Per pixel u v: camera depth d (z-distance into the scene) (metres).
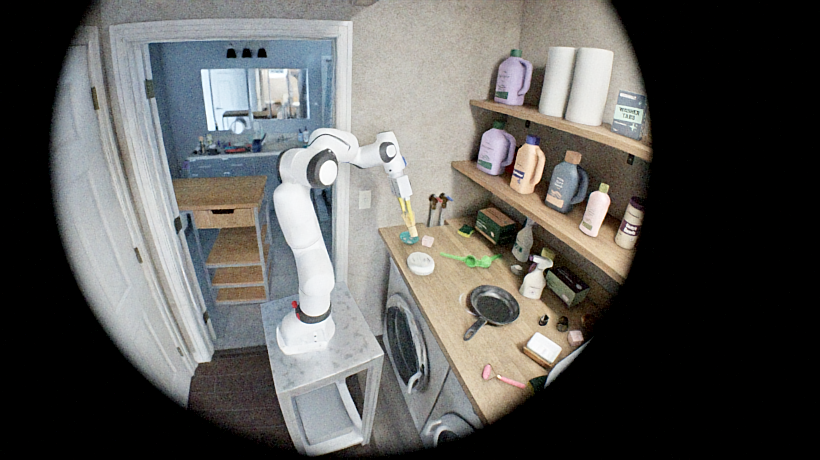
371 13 1.173
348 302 1.100
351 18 1.161
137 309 1.086
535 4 1.248
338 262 1.577
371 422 1.075
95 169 0.920
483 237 1.487
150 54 2.794
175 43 3.067
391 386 1.551
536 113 1.067
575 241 0.806
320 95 3.701
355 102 1.292
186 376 1.426
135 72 1.058
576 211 0.989
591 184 1.045
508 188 1.197
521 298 1.060
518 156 1.147
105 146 0.984
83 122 0.852
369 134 1.364
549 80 1.020
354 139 0.890
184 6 0.992
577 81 0.898
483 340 0.887
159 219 1.242
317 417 1.181
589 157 1.052
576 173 0.925
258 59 3.367
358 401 1.457
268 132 3.703
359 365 0.849
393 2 1.178
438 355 1.064
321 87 3.668
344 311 1.056
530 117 1.045
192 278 1.568
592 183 1.041
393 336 1.550
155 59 2.922
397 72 1.291
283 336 0.905
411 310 1.307
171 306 1.433
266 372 1.610
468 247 1.405
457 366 0.801
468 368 0.791
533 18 1.275
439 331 0.934
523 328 0.918
